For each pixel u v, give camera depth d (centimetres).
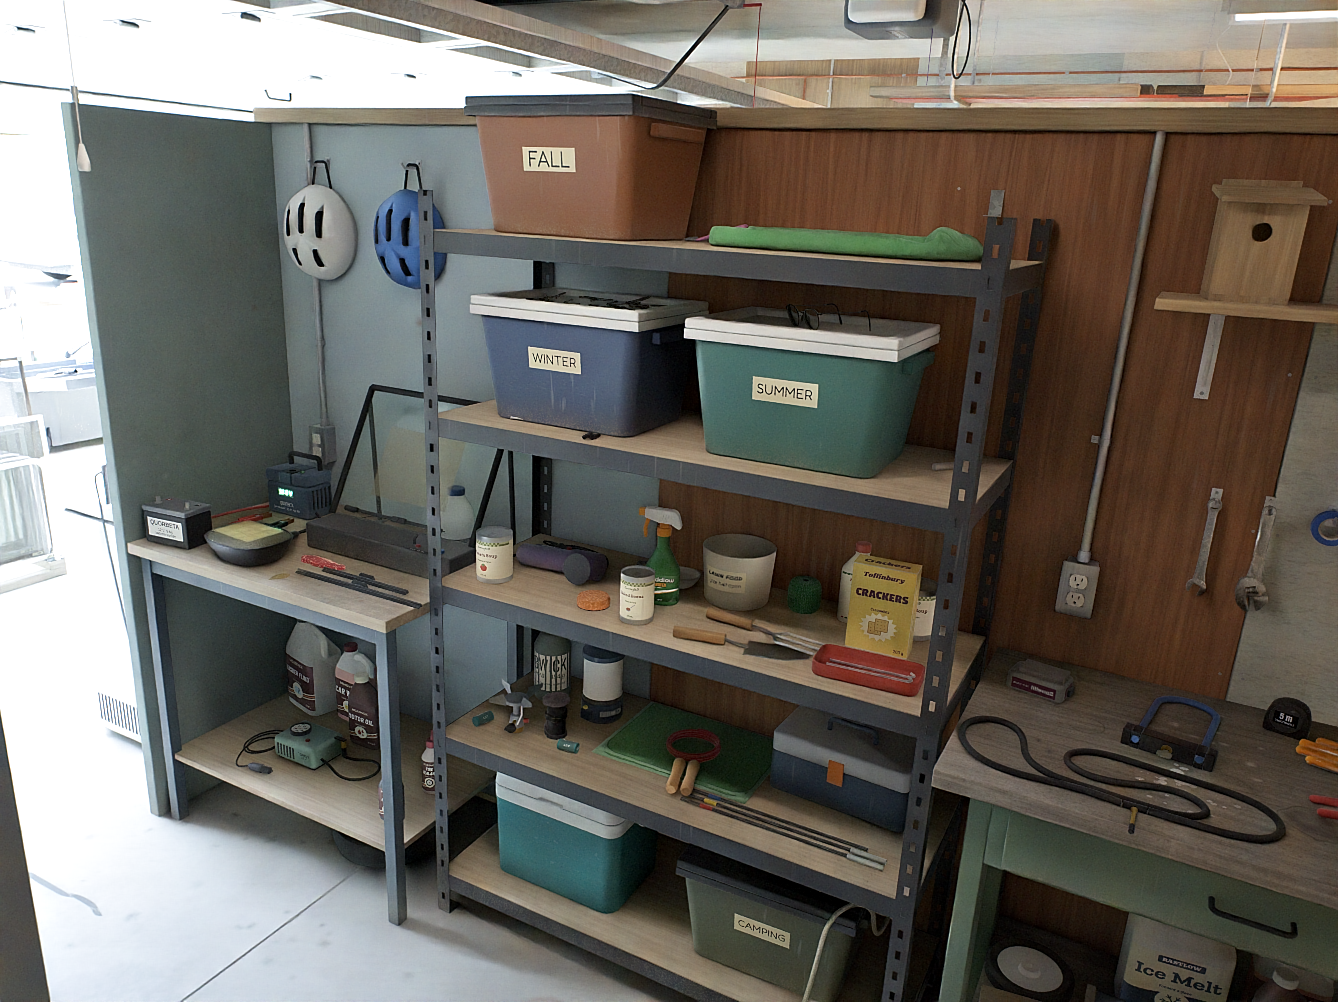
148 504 263.6
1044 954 214.0
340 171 273.6
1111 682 202.2
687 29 573.0
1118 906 161.7
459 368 270.4
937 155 198.7
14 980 61.3
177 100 427.4
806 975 217.3
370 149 266.8
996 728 181.9
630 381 202.3
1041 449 202.8
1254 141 173.3
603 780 227.3
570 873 244.2
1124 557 200.2
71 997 226.0
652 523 252.6
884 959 232.3
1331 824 157.4
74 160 236.8
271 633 315.7
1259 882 147.2
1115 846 159.5
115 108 242.4
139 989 229.1
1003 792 163.0
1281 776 170.5
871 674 195.0
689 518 247.0
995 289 156.6
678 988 225.7
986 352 159.5
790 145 212.4
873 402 177.9
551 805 239.5
